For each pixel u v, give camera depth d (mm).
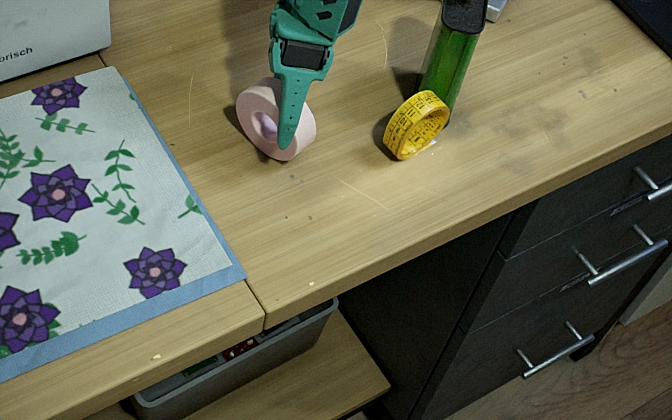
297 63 765
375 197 833
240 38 919
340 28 746
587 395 1768
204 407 1398
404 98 904
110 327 726
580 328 1566
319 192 827
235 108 868
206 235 784
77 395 693
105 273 751
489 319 1223
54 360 706
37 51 827
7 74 829
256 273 772
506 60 952
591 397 1767
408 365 1394
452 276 1188
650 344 1850
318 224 808
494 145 886
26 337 711
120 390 713
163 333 731
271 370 1446
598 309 1532
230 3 944
